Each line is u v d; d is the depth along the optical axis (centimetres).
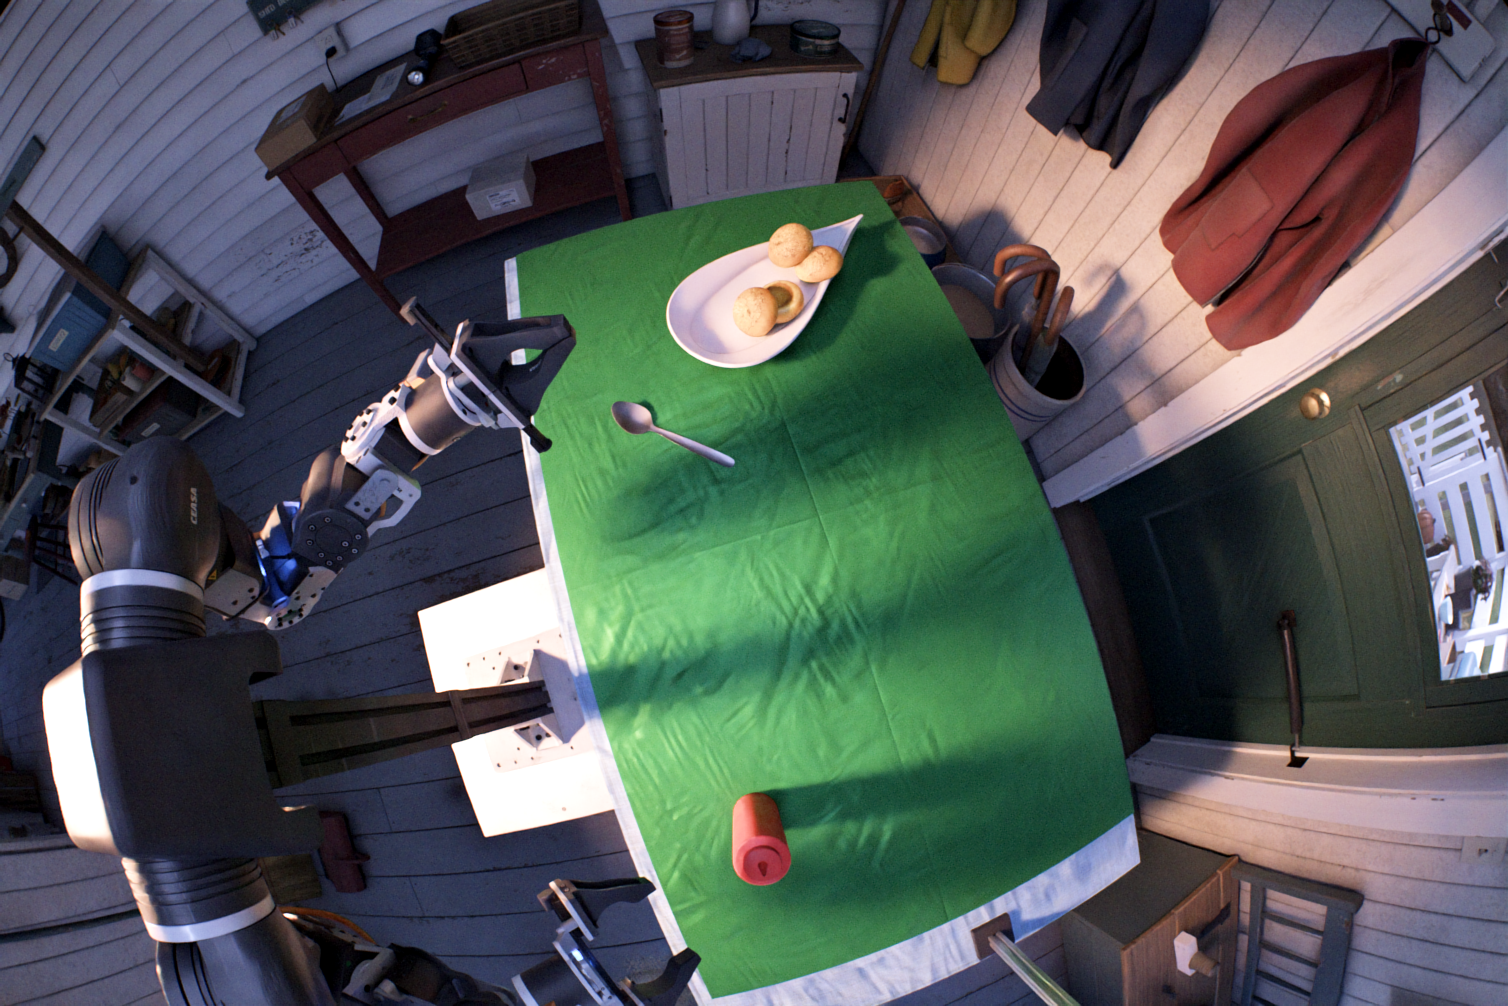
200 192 79.1
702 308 72.4
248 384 145.8
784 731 59.5
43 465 62.1
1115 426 110.4
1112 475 114.2
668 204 162.0
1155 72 49.7
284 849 17.3
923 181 151.9
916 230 149.7
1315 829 52.3
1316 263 42.0
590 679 60.0
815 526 66.2
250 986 9.2
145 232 71.3
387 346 150.8
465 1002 23.9
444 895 106.4
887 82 141.6
